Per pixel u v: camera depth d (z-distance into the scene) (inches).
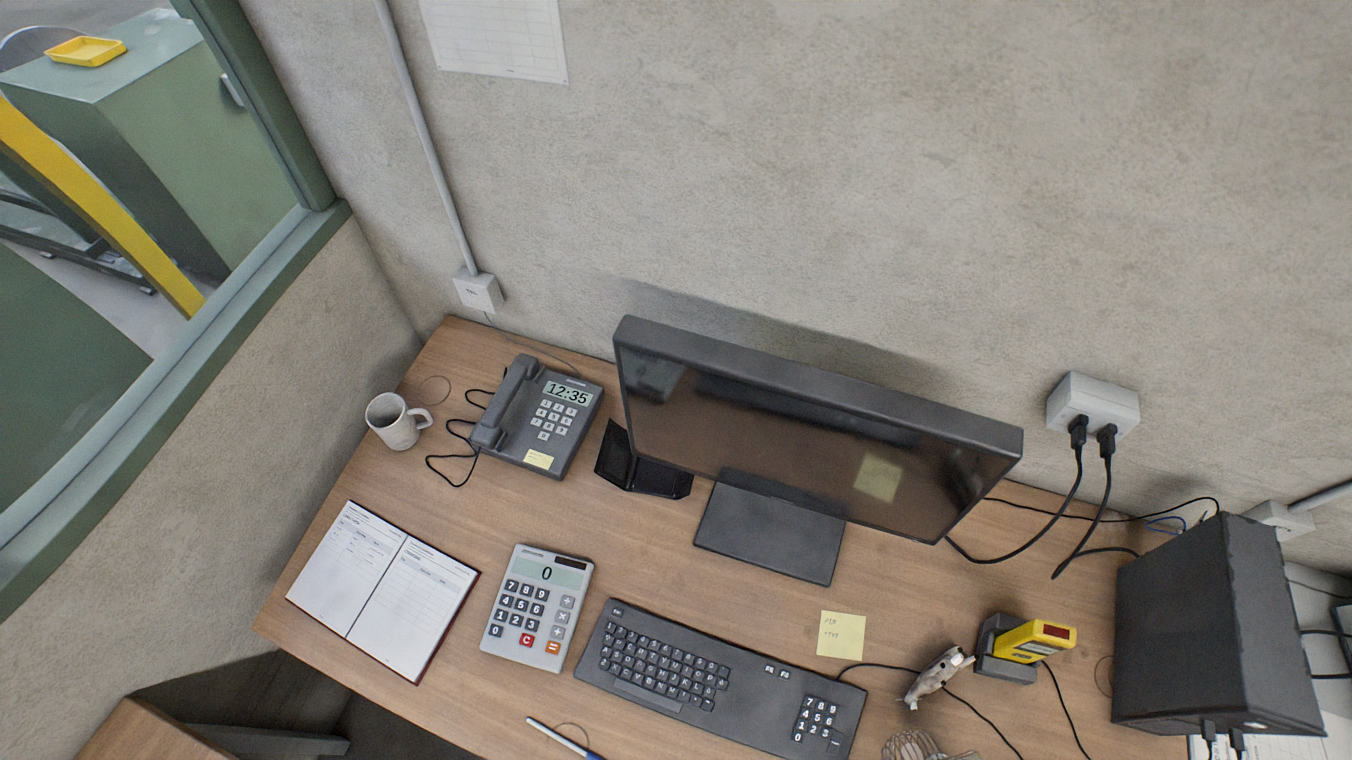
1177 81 18.78
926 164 26.08
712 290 38.16
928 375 37.60
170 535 34.40
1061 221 25.59
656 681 35.09
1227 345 26.83
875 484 32.29
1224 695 25.38
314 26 29.88
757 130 27.78
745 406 30.31
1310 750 32.06
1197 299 25.57
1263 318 24.80
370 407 42.21
